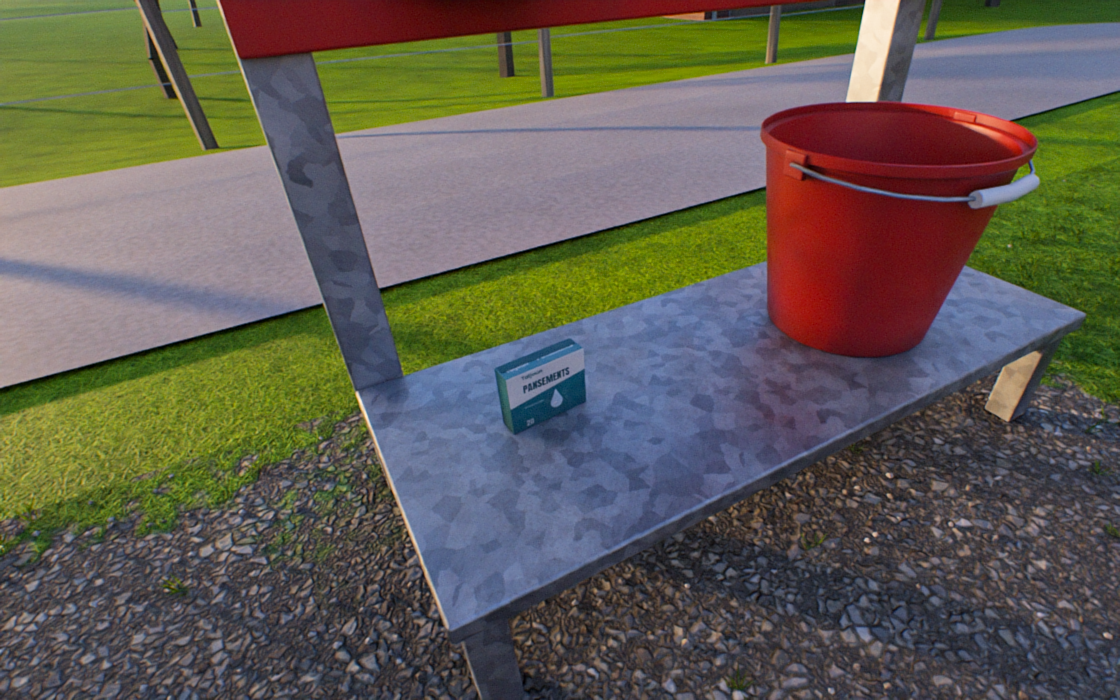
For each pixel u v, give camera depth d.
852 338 0.709
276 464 0.875
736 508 0.775
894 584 0.675
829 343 0.727
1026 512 0.750
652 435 0.627
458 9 0.544
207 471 0.869
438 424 0.654
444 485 0.579
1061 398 0.929
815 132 0.781
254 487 0.839
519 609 0.486
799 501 0.780
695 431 0.629
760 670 0.602
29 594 0.707
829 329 0.714
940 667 0.596
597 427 0.640
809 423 0.633
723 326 0.798
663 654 0.619
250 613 0.676
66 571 0.732
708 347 0.758
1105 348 1.035
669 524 0.534
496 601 0.474
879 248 0.621
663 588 0.683
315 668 0.621
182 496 0.829
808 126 0.773
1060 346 1.045
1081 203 1.583
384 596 0.688
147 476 0.865
